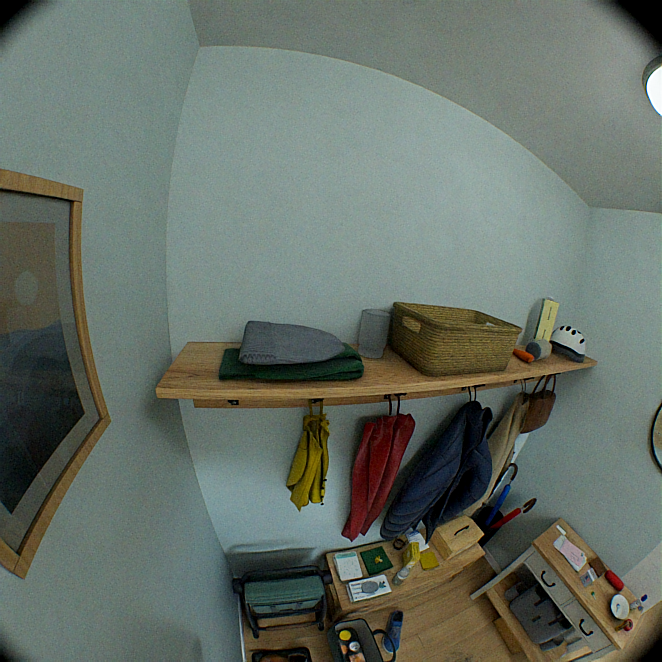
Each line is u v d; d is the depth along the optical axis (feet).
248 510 2.828
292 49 1.243
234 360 1.605
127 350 1.182
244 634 2.656
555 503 3.049
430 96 1.620
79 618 0.279
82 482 0.640
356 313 2.228
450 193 2.023
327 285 2.083
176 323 1.888
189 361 1.614
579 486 2.664
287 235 1.870
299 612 2.786
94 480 0.725
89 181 0.634
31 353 0.441
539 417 3.218
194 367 1.542
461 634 2.512
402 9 0.695
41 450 0.434
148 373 1.473
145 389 1.411
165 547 1.246
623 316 2.249
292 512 3.015
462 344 1.711
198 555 1.903
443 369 1.760
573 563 1.820
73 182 0.542
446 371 1.776
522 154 2.004
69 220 0.548
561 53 0.492
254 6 0.720
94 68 0.346
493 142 1.897
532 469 3.805
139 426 1.272
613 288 2.397
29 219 0.363
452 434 2.584
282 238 1.870
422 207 2.019
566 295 2.979
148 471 1.297
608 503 1.986
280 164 1.657
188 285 1.815
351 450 2.801
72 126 0.414
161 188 1.375
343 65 1.394
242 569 3.466
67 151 0.448
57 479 0.472
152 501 1.256
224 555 3.130
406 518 2.688
